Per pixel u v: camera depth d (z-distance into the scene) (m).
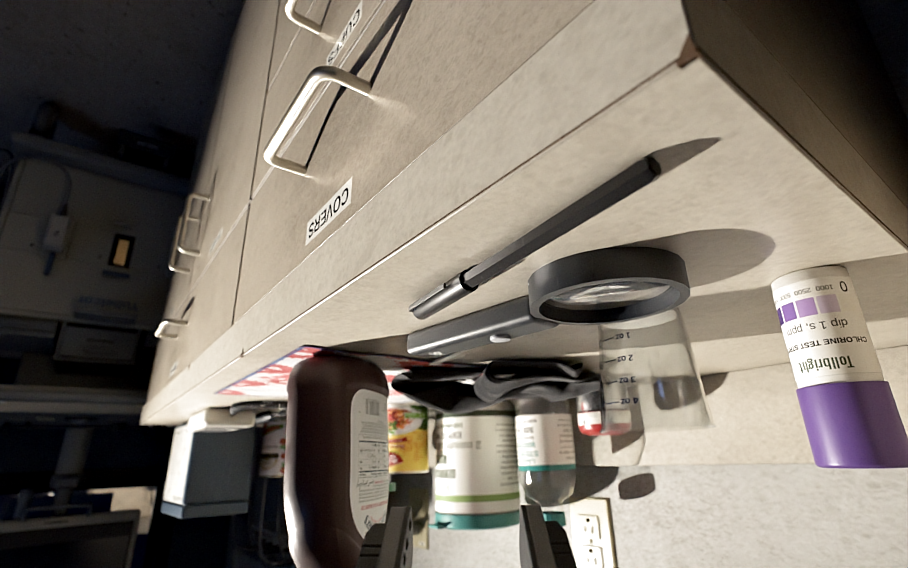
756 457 0.499
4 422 1.264
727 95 0.115
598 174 0.147
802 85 0.169
